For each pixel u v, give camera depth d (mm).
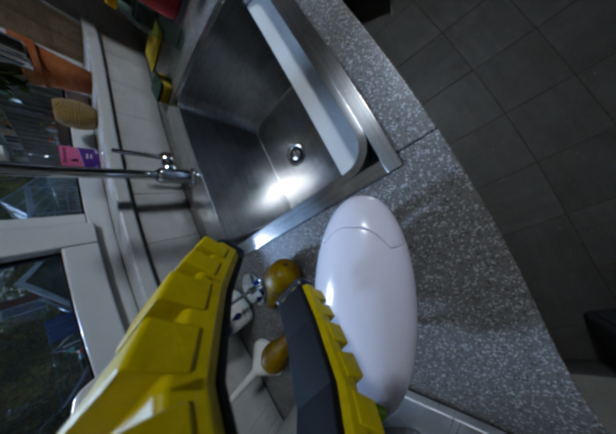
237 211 449
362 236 106
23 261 277
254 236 334
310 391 51
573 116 600
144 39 552
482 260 164
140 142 435
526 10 616
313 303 80
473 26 715
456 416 182
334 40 208
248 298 373
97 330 298
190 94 444
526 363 151
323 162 553
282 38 291
